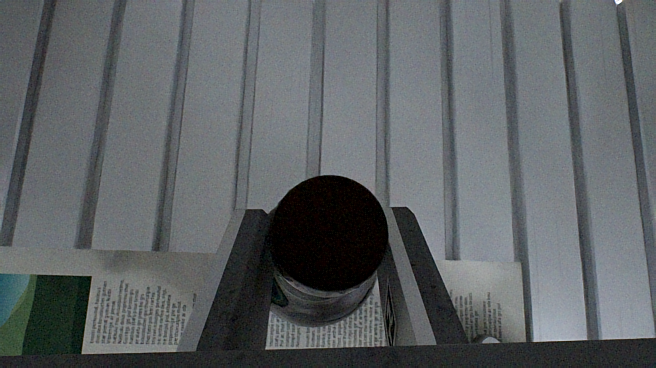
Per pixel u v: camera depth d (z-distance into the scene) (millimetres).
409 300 82
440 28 364
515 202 350
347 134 337
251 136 331
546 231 334
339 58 350
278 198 323
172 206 315
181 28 351
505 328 316
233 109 334
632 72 372
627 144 355
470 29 365
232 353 55
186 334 73
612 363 54
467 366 54
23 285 296
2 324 290
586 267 340
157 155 322
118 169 317
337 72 347
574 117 364
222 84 337
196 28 345
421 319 77
